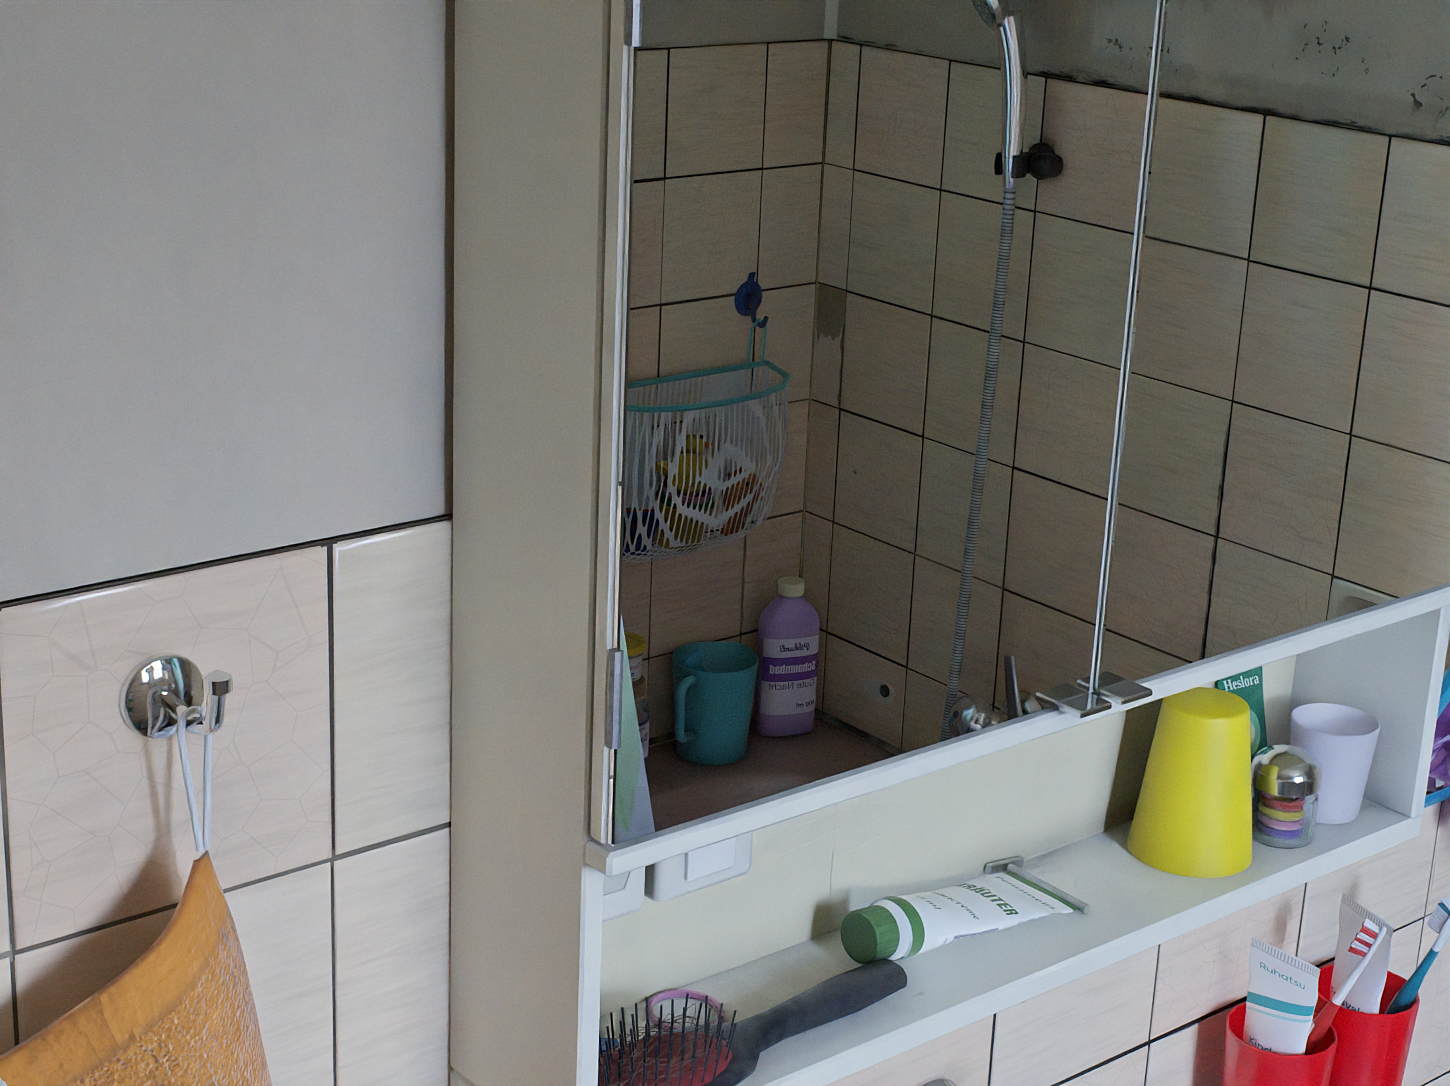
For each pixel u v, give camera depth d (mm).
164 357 965
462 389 1046
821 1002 1209
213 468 993
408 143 1011
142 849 1015
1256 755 1441
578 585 1003
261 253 980
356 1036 1120
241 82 953
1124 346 1158
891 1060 1387
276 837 1059
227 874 1047
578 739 1024
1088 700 1197
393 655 1073
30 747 968
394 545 1057
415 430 1054
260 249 979
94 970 1017
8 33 887
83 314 937
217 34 941
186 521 992
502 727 1070
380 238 1015
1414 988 1593
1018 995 1270
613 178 935
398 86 1001
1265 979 1550
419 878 1119
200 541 999
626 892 1130
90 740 985
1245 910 1587
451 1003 1149
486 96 993
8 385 925
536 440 1009
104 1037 963
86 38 907
